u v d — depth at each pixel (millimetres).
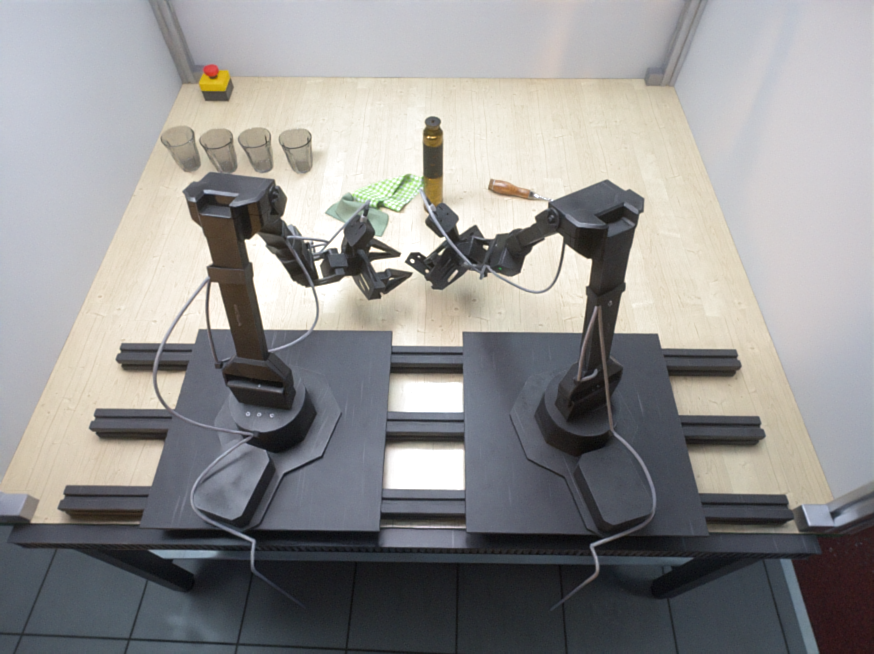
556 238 1272
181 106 1553
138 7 1376
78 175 1153
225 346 1057
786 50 1080
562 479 911
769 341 1114
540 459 921
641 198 649
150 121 1436
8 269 969
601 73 1609
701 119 1427
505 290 1188
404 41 1539
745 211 1217
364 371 1025
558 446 923
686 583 1363
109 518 924
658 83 1592
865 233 875
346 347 1055
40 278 1047
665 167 1406
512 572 1613
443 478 960
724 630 1529
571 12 1468
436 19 1488
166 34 1493
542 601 1570
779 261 1094
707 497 900
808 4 1018
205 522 874
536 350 1050
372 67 1604
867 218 871
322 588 1591
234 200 653
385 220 1297
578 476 883
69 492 908
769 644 1511
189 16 1492
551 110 1539
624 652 1501
